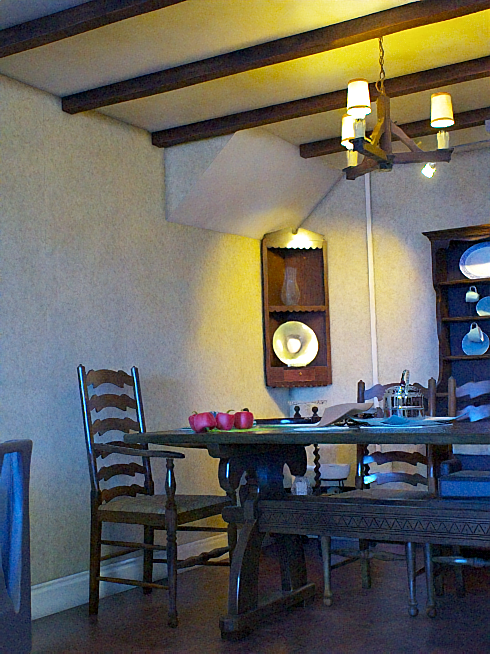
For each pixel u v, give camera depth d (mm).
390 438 2756
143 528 4192
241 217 4976
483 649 2967
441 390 4743
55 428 3739
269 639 3152
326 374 5326
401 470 5084
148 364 4308
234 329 5000
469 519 2923
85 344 3933
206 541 4611
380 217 5236
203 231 4799
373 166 3279
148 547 3440
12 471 2505
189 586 4074
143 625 3401
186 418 4547
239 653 2993
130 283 4233
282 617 3456
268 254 5353
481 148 4944
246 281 5148
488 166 4918
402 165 5182
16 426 3554
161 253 4461
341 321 5331
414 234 5120
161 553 4282
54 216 3822
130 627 3378
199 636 3220
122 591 4015
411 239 5128
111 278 4116
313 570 4356
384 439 2766
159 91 3682
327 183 5328
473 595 3742
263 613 3292
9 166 3620
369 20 3150
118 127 4238
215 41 3348
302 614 3494
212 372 4780
